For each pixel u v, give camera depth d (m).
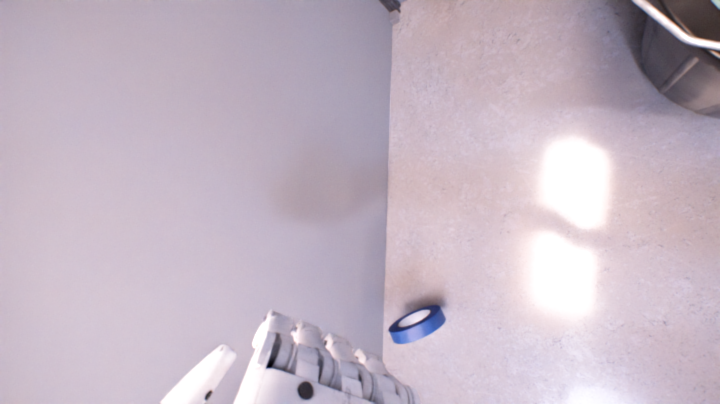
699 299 0.335
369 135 0.536
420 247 0.578
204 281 0.294
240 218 0.323
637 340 0.374
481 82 0.471
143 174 0.241
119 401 0.242
